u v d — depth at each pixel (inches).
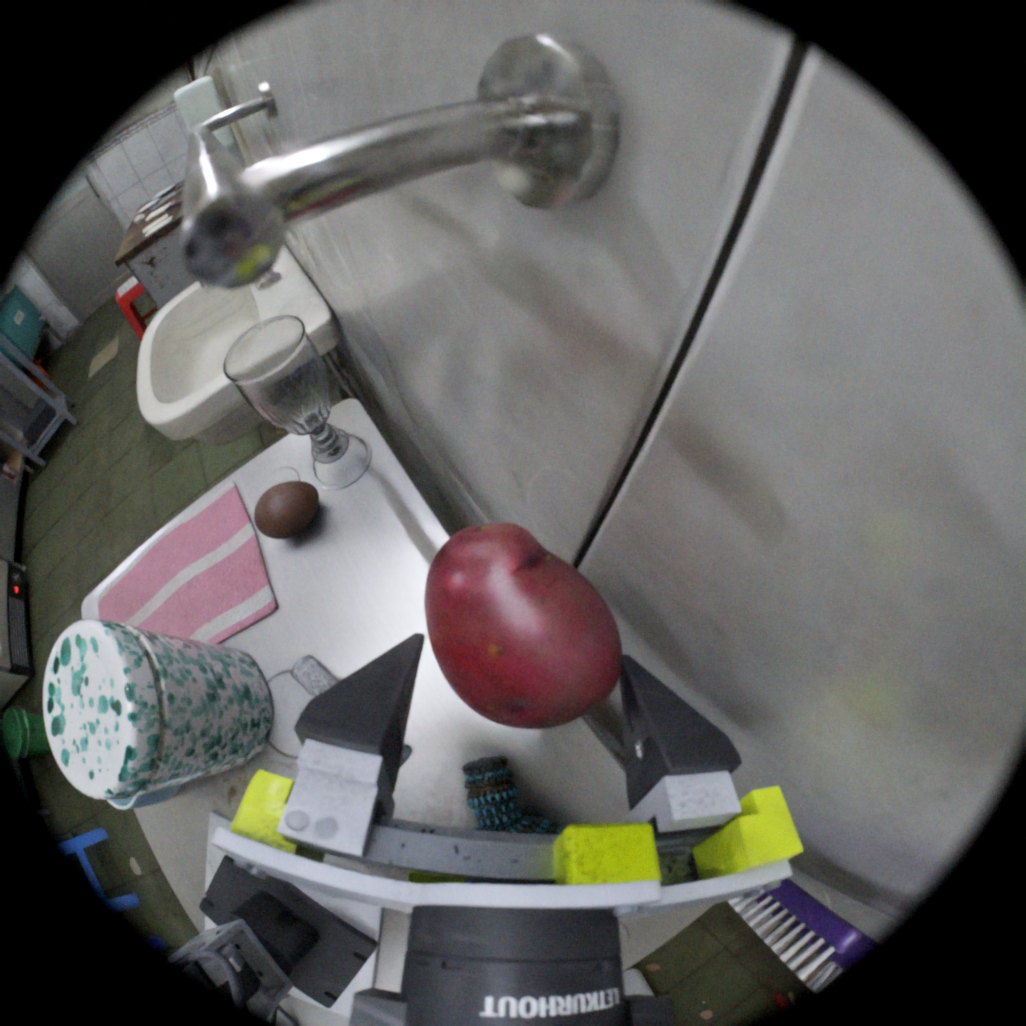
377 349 13.27
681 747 3.89
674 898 2.60
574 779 12.12
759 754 4.92
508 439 7.00
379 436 17.84
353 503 16.45
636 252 2.35
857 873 3.42
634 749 4.58
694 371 2.61
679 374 2.80
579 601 4.92
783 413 2.13
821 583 2.52
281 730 12.55
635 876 2.50
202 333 23.50
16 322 48.44
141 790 6.36
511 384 5.52
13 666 30.55
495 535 5.12
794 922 3.95
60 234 52.38
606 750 12.53
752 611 3.53
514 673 4.57
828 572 2.40
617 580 6.34
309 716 3.62
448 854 2.95
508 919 2.16
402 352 10.13
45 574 43.21
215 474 50.90
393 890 2.53
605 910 2.41
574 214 2.54
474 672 4.76
